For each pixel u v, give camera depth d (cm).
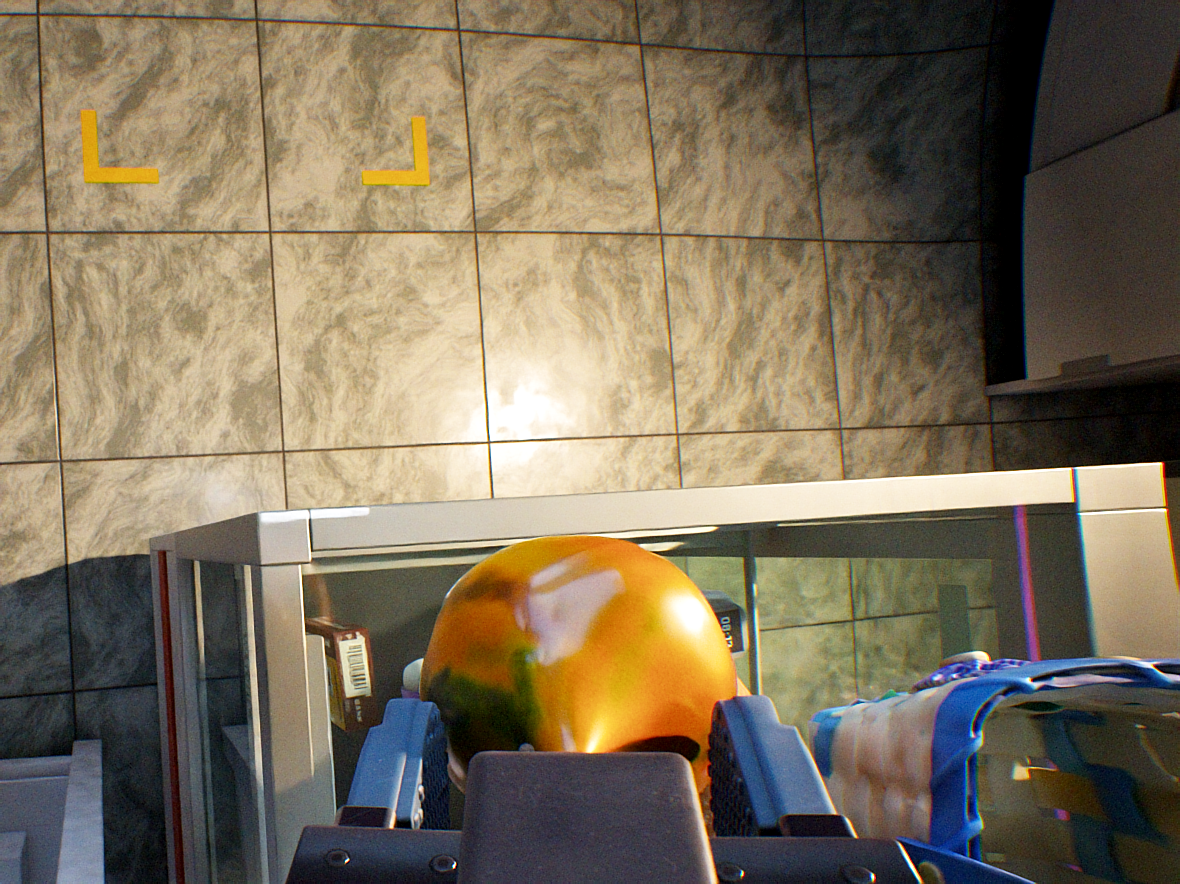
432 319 142.2
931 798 34.6
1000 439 160.4
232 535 48.3
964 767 33.3
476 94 144.5
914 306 158.1
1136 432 164.3
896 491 46.8
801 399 153.3
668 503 44.4
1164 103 142.5
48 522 131.5
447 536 42.4
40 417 131.7
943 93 160.0
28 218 132.1
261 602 40.9
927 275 158.8
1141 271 140.2
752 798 15.6
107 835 131.7
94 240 133.6
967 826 33.0
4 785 115.0
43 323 132.1
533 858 11.4
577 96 147.6
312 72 140.0
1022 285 158.3
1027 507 50.7
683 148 150.7
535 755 13.4
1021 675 34.2
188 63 136.7
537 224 145.7
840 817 14.5
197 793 83.0
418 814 17.3
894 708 38.0
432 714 20.2
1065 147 150.1
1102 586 48.7
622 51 149.4
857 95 157.2
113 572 132.8
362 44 141.5
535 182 145.8
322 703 42.2
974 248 160.5
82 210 133.5
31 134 132.5
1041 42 158.8
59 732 131.0
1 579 130.1
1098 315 143.6
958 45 160.4
